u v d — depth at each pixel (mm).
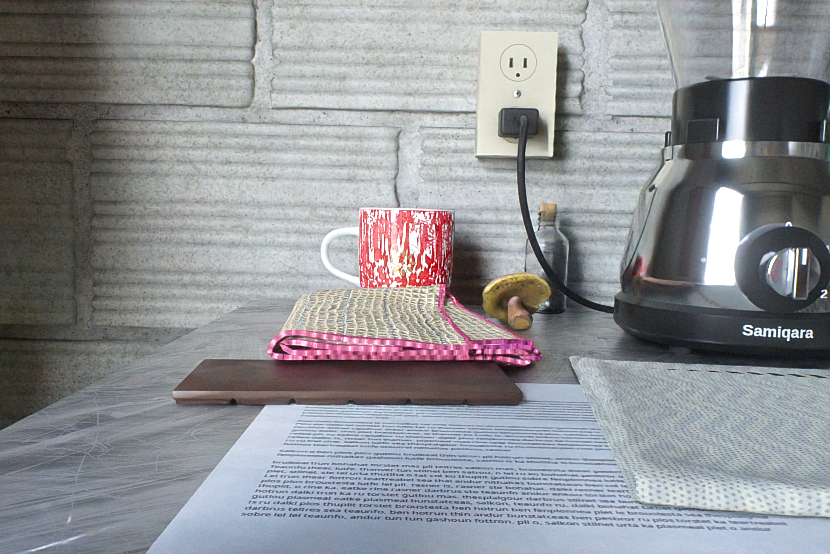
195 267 716
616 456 266
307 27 693
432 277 608
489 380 358
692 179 476
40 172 712
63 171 712
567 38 691
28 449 264
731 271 450
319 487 234
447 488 236
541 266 618
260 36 702
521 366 407
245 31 695
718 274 454
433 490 234
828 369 442
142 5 694
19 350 729
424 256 602
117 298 721
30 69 702
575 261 710
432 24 691
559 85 695
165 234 713
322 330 396
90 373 727
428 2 690
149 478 239
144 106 710
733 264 449
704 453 263
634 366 426
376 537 199
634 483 238
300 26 693
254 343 481
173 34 695
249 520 208
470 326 489
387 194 707
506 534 203
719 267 454
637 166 701
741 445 274
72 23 697
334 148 705
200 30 695
